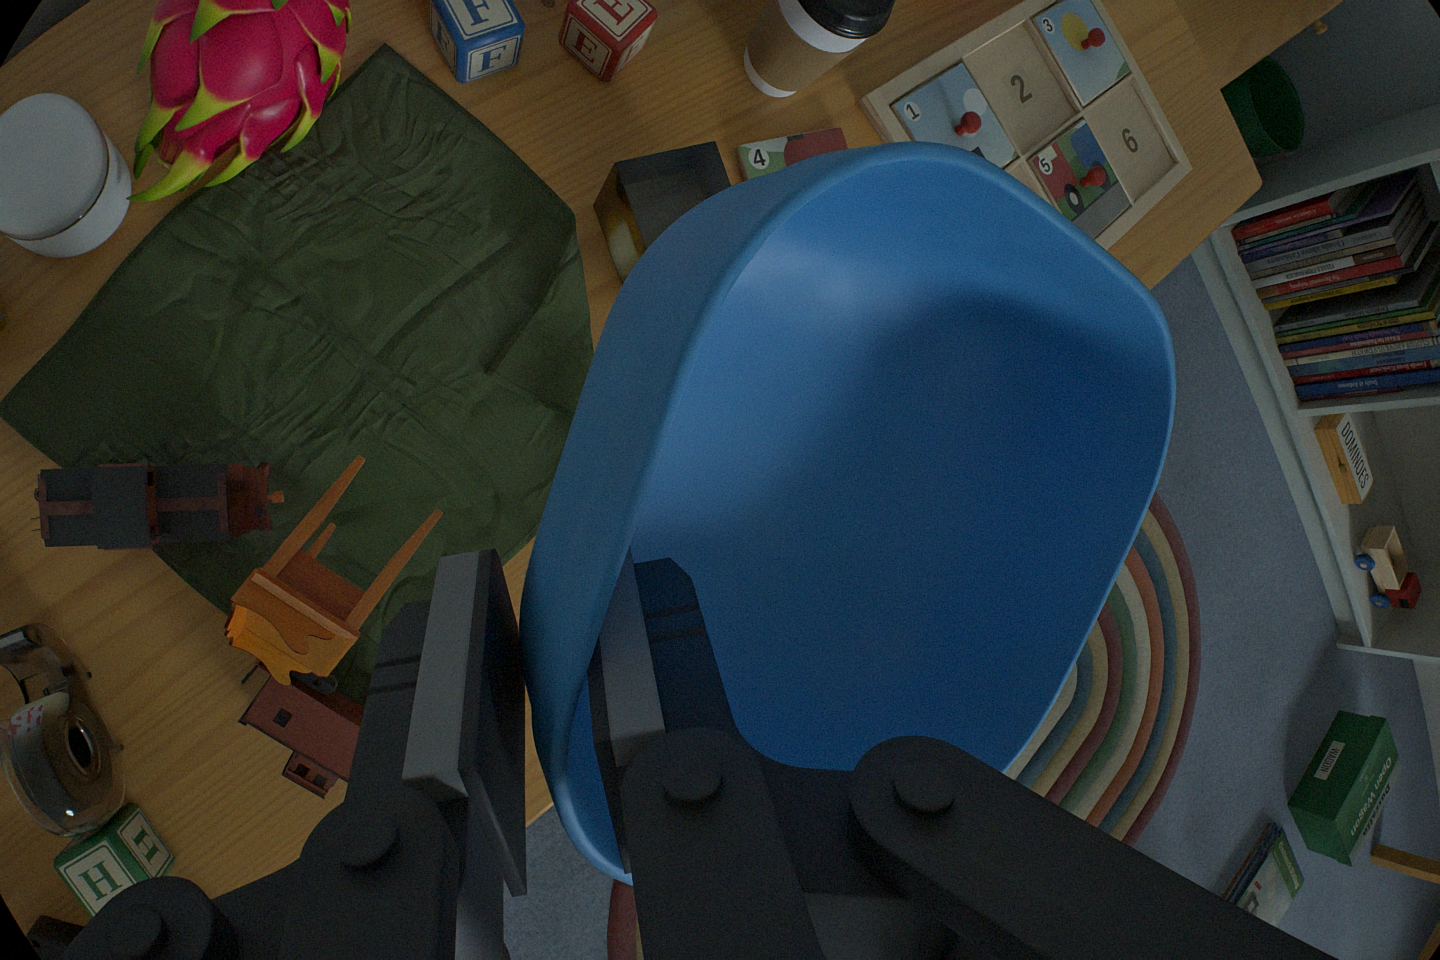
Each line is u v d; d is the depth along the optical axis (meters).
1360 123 1.225
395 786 0.060
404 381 0.383
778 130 0.470
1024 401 0.137
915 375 0.137
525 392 0.404
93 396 0.325
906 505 0.147
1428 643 1.409
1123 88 0.593
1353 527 1.474
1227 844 1.425
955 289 0.122
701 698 0.074
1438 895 1.968
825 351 0.125
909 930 0.057
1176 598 1.347
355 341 0.373
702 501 0.123
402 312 0.383
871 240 0.109
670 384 0.066
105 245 0.327
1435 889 1.946
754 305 0.114
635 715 0.067
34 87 0.308
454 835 0.061
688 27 0.448
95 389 0.325
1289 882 1.465
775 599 0.140
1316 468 1.415
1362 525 1.491
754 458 0.125
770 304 0.115
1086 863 0.051
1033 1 0.548
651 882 0.052
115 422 0.328
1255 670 1.457
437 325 0.389
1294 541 1.519
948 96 0.509
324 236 0.367
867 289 0.120
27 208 0.269
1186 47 0.639
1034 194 0.082
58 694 0.290
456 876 0.057
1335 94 1.233
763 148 0.458
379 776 0.066
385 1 0.380
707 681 0.076
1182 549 1.355
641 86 0.436
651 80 0.438
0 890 0.291
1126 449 0.124
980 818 0.055
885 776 0.059
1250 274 1.333
